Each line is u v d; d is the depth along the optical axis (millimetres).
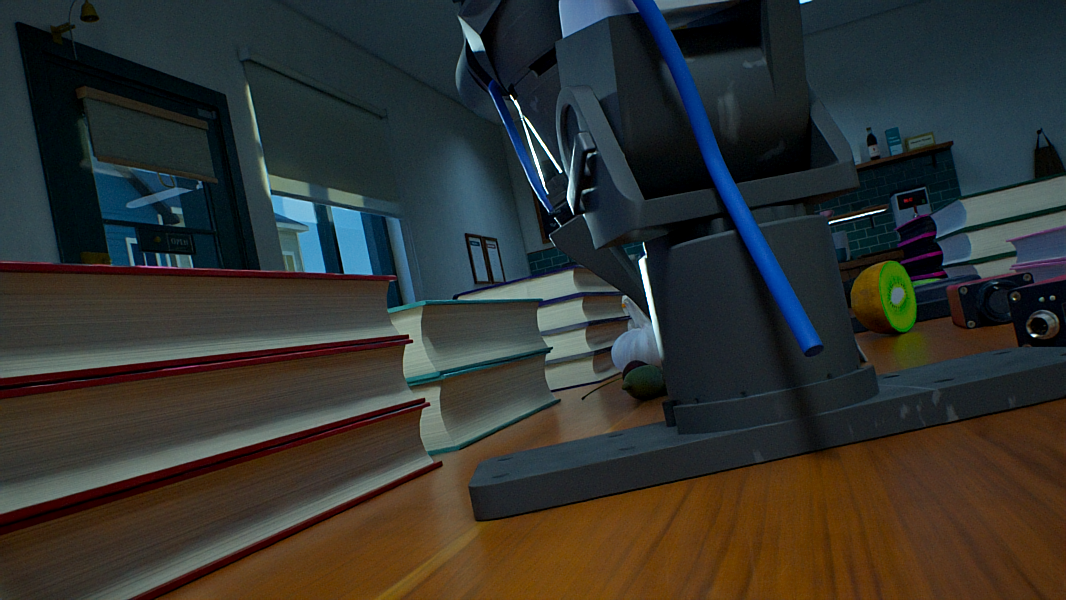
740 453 257
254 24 4315
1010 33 6811
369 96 5439
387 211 5290
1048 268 752
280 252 4104
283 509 320
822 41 7212
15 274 229
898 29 7042
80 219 2971
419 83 6319
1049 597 117
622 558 183
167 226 3396
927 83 6990
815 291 266
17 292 231
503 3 465
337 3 4782
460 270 6308
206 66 3854
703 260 267
